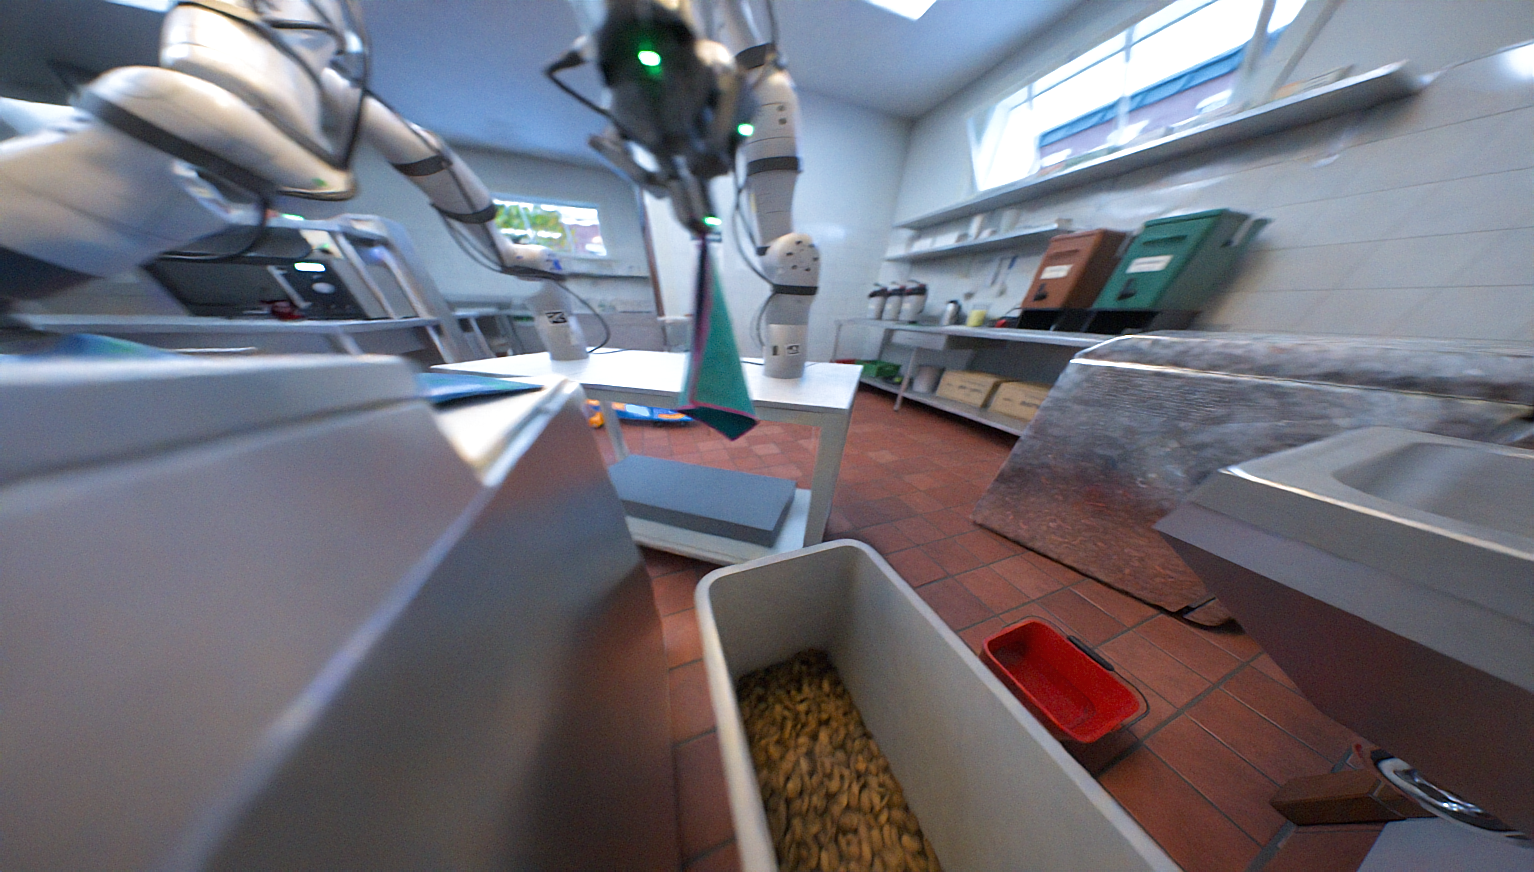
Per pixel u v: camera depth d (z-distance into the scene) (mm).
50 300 1271
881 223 3122
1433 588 199
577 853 184
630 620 428
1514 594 179
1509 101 924
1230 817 541
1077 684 669
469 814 118
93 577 54
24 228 205
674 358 896
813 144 2582
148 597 59
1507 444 494
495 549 166
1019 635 749
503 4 1741
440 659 119
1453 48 972
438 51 2079
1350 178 1144
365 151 3178
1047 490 1012
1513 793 205
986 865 350
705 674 732
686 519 916
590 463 390
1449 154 1002
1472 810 287
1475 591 188
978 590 972
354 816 83
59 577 51
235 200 3100
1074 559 1022
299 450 88
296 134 270
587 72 2237
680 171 231
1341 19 1108
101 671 53
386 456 114
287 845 70
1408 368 536
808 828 445
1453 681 202
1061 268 1581
